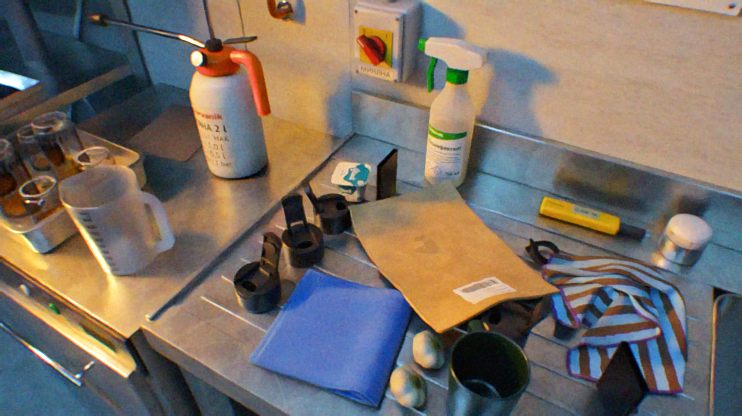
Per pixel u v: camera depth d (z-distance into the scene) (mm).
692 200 768
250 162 964
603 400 581
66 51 1339
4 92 1150
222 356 637
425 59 889
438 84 905
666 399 591
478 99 881
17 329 1094
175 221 885
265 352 629
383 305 672
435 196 871
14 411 1470
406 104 947
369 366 600
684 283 732
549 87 803
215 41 851
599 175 825
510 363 562
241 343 652
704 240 720
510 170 910
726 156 724
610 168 808
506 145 884
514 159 892
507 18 773
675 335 650
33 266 800
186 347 648
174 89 1284
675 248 745
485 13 786
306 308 683
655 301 700
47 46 1369
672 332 655
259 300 677
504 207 864
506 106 862
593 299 681
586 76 762
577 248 791
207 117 886
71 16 1375
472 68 764
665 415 572
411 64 871
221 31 1109
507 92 845
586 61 749
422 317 650
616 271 697
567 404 585
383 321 652
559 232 814
